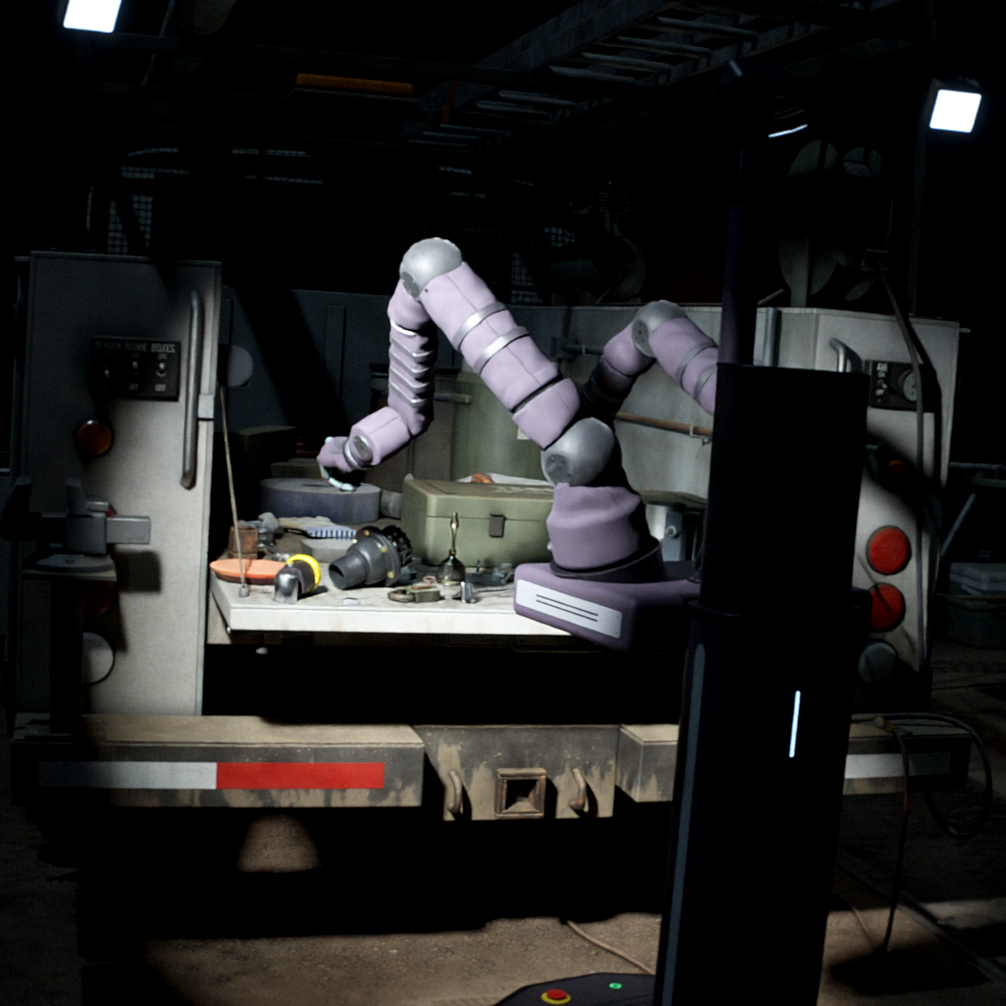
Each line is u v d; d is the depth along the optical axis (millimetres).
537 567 2319
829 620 2149
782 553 2110
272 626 2712
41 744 2780
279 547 3412
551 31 4429
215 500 4205
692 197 12114
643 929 3586
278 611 2712
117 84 5122
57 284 2895
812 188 3605
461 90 5343
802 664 2136
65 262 2894
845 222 3445
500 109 5623
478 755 3152
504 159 5543
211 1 3756
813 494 2126
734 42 4082
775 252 11430
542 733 3185
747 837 2126
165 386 2944
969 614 7596
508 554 3327
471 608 2822
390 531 2966
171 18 4224
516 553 3331
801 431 2100
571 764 3211
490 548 3315
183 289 2964
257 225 5332
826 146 3538
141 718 2994
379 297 5516
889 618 3467
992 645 7544
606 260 5001
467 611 2808
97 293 2919
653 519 3015
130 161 5305
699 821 2114
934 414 3455
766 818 2138
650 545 2279
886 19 3344
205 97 5212
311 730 3011
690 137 12145
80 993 2981
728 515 2087
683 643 2175
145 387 2933
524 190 5714
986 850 4300
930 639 3526
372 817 4298
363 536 2958
